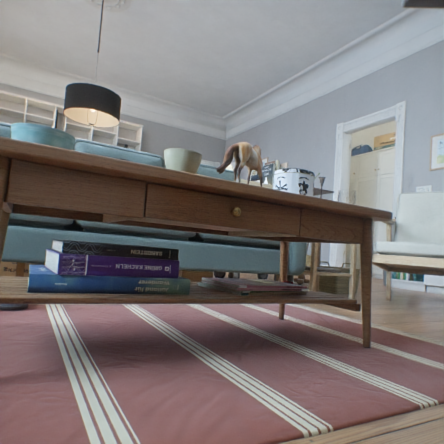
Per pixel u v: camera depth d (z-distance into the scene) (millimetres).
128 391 674
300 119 6873
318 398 715
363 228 1182
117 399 636
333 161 6030
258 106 8061
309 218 1065
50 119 7033
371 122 5399
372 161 6856
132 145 8161
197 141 9048
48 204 724
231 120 9085
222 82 7179
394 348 1194
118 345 968
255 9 4947
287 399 698
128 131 8199
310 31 5330
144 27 5566
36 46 6389
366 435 595
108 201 782
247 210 957
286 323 1476
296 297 1107
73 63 6900
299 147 6826
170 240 1880
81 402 613
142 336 1084
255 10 4967
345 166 5885
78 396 635
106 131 7549
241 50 5983
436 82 4594
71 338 999
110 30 5719
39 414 560
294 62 6219
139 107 8317
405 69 5000
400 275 4395
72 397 629
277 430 572
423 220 2679
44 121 7187
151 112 8470
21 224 1569
